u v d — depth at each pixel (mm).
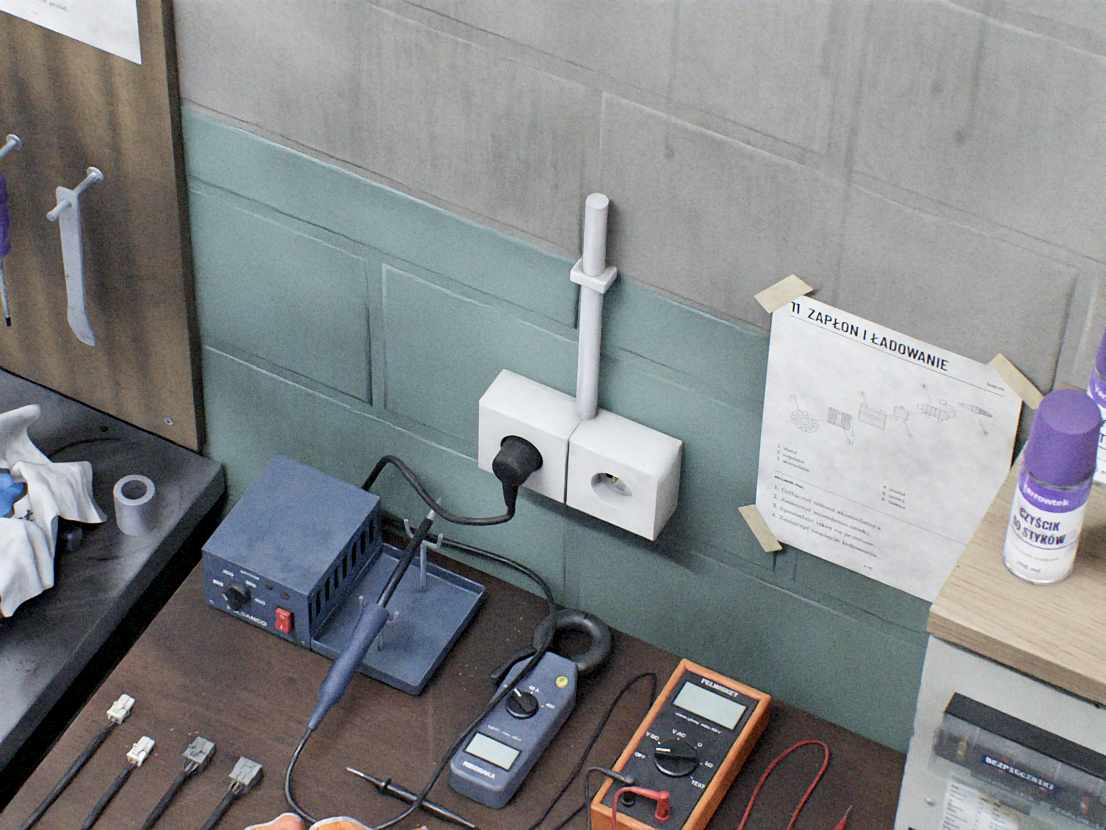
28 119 2835
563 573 2935
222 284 2891
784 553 2760
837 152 2409
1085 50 2227
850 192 2427
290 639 2912
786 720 2875
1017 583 2311
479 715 2819
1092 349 2415
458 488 2925
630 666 2912
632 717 2874
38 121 2830
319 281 2819
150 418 3057
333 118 2663
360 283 2793
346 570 2922
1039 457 2223
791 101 2395
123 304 2954
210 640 2921
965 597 2301
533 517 2899
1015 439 2523
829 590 2761
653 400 2706
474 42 2521
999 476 2551
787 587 2790
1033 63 2255
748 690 2845
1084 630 2284
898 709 2827
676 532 2814
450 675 2900
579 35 2457
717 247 2540
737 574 2810
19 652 2920
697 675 2856
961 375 2494
